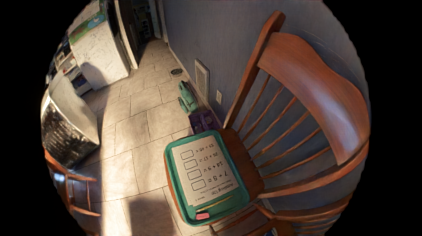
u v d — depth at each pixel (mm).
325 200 196
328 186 198
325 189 210
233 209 355
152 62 2073
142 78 1707
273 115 430
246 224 602
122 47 1485
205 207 367
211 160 491
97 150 922
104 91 1577
